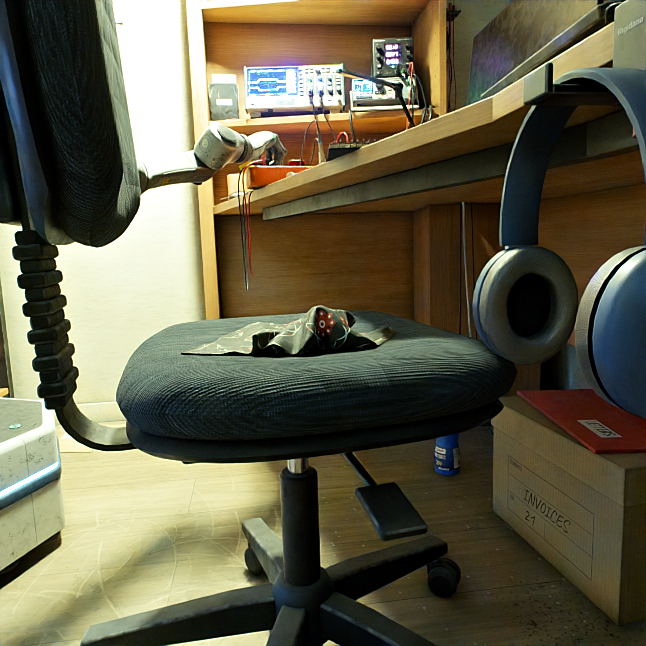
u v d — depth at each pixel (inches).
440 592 35.80
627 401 10.55
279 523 46.31
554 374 74.58
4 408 47.91
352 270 77.17
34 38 16.06
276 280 75.91
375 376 19.35
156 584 38.42
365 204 61.28
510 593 36.15
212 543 43.52
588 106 18.47
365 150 30.02
